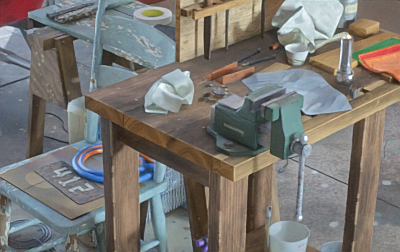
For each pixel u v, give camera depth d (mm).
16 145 3976
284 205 3585
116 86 2404
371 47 2599
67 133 4079
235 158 2079
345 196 3648
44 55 3290
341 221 3490
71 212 2658
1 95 4409
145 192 2772
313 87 2410
